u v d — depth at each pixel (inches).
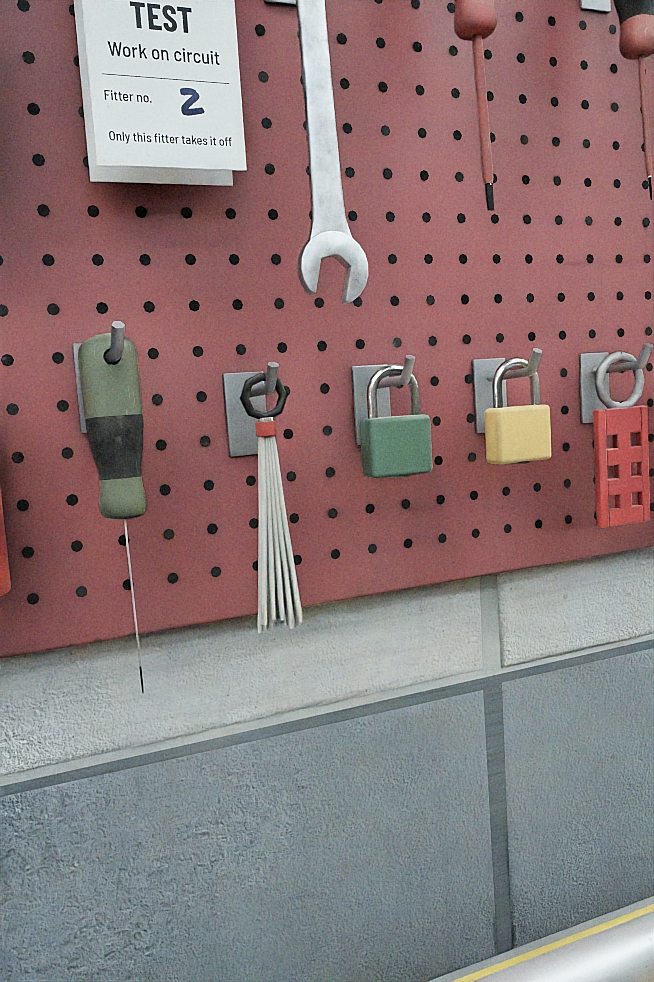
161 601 18.74
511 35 21.03
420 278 20.59
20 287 17.07
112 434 16.09
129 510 16.31
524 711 23.68
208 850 20.30
